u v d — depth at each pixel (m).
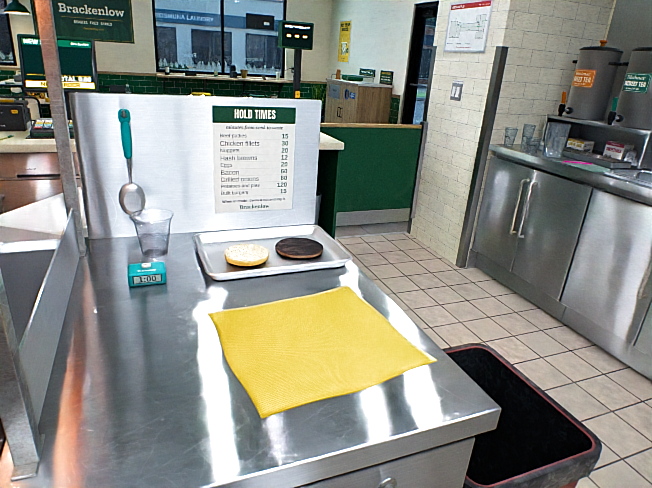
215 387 0.641
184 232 1.172
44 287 0.652
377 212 3.680
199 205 1.159
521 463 1.185
